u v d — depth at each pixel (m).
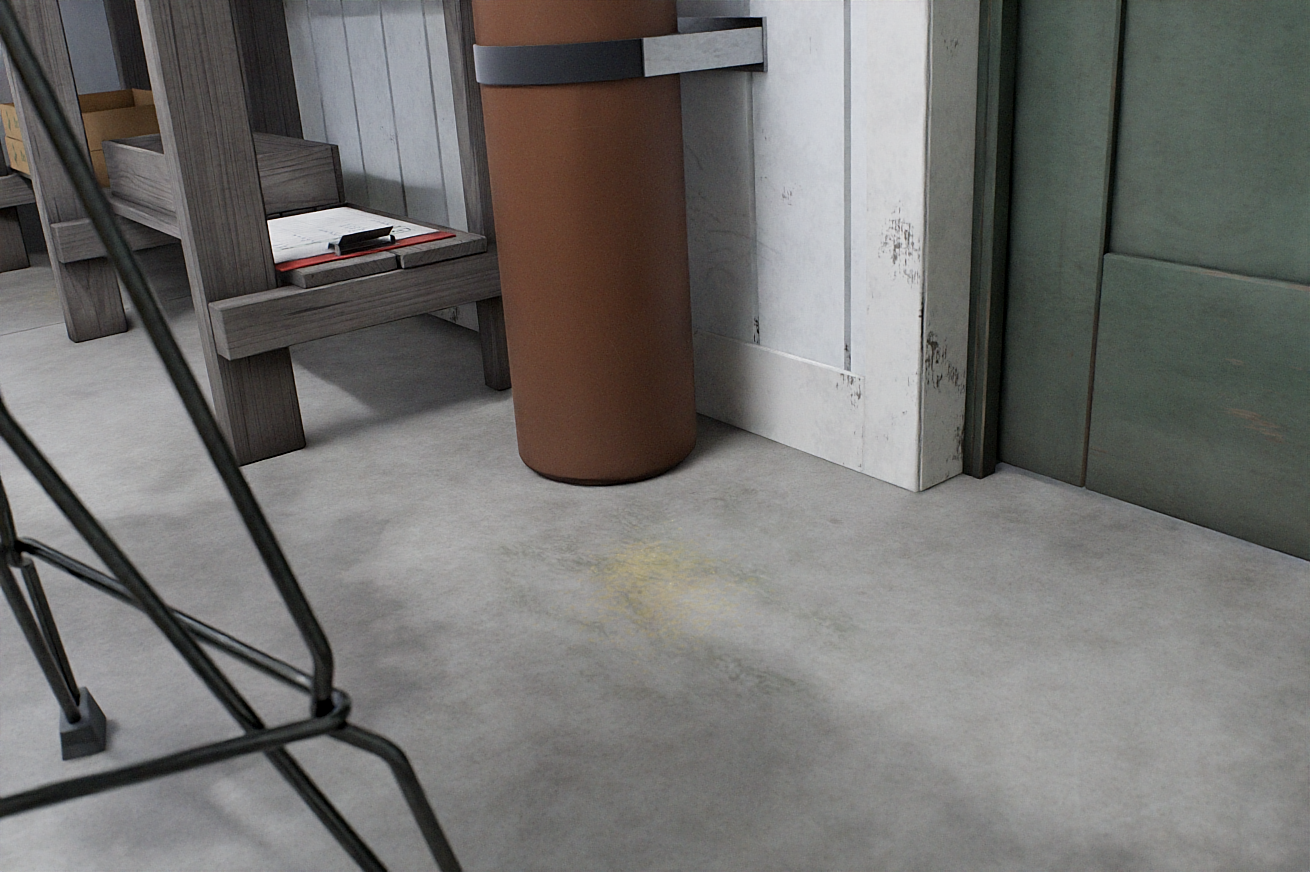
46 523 1.262
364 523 1.220
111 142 1.908
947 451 1.227
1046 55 1.075
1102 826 0.738
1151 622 0.958
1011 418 1.220
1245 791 0.759
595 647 0.971
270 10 1.991
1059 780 0.782
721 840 0.747
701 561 1.102
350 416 1.526
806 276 1.260
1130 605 0.985
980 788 0.779
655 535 1.158
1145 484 1.117
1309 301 0.950
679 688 0.909
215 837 0.774
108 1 2.496
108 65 2.706
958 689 0.887
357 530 1.205
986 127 1.114
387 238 1.463
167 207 1.740
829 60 1.153
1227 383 1.025
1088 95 1.053
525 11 1.097
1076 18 1.042
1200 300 1.024
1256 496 1.032
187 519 1.252
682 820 0.767
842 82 1.148
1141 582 1.019
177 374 0.508
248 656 0.617
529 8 1.095
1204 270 1.016
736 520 1.179
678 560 1.106
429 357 1.747
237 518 1.248
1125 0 1.011
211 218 1.288
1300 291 0.954
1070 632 0.951
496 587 1.076
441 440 1.428
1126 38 1.023
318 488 1.312
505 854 0.746
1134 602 0.989
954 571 1.057
